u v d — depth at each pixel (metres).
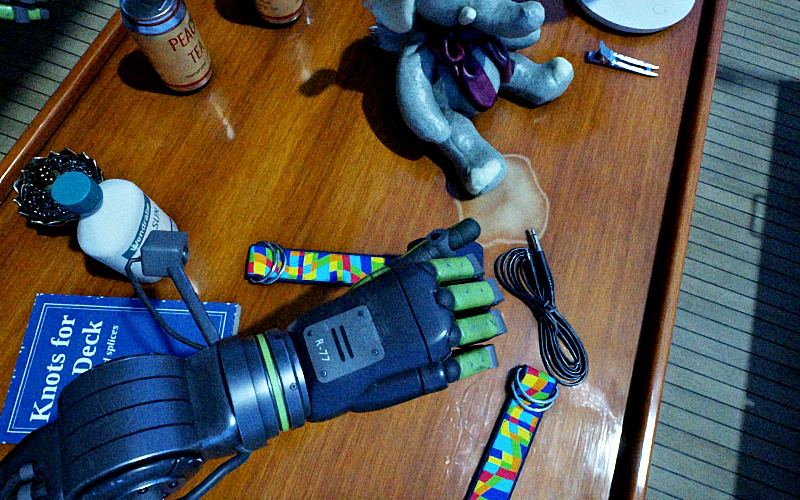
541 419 0.499
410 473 0.474
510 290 0.539
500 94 0.633
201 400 0.258
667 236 0.579
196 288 0.521
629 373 0.521
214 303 0.501
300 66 0.627
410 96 0.532
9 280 0.511
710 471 1.191
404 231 0.559
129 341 0.482
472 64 0.530
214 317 0.496
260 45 0.634
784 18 1.721
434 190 0.580
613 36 0.679
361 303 0.287
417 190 0.578
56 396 0.462
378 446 0.480
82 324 0.485
